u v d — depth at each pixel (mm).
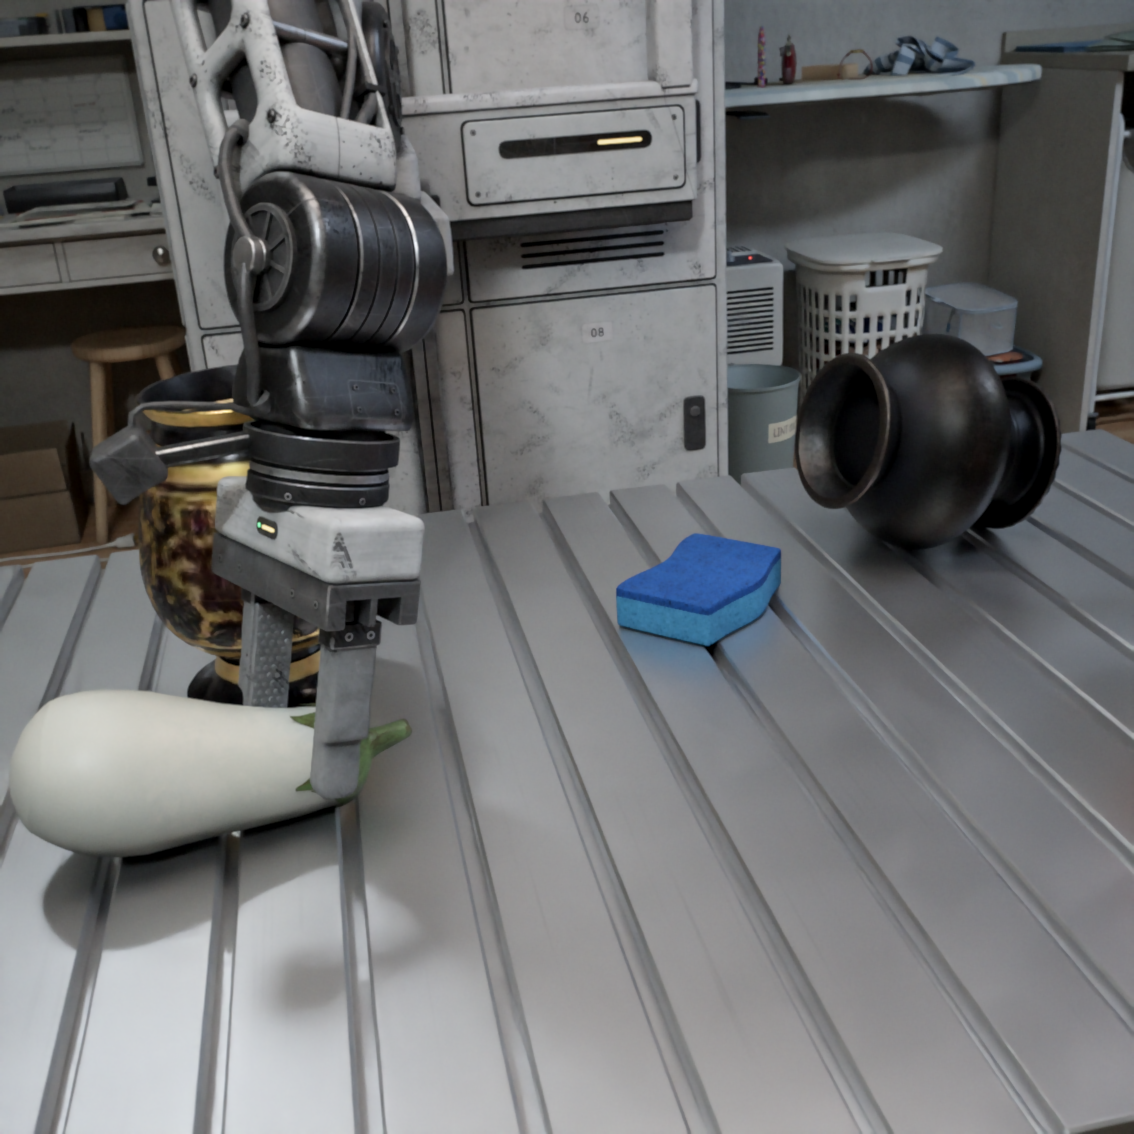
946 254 3474
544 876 551
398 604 554
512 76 1202
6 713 719
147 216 2638
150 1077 457
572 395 1334
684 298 1319
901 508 806
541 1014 475
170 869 572
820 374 838
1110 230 3046
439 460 1299
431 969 501
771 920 518
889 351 830
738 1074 442
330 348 545
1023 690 674
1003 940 497
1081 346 3124
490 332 1291
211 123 558
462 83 1195
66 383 3134
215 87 561
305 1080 451
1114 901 514
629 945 525
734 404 2796
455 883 551
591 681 712
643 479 1387
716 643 749
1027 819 569
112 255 2649
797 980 494
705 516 938
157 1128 435
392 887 551
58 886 566
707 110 1251
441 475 1306
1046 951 490
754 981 484
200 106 563
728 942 505
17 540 2947
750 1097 432
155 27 1126
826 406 853
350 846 601
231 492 589
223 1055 481
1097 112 2937
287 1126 433
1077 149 3032
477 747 654
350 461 544
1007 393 868
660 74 1167
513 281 1276
